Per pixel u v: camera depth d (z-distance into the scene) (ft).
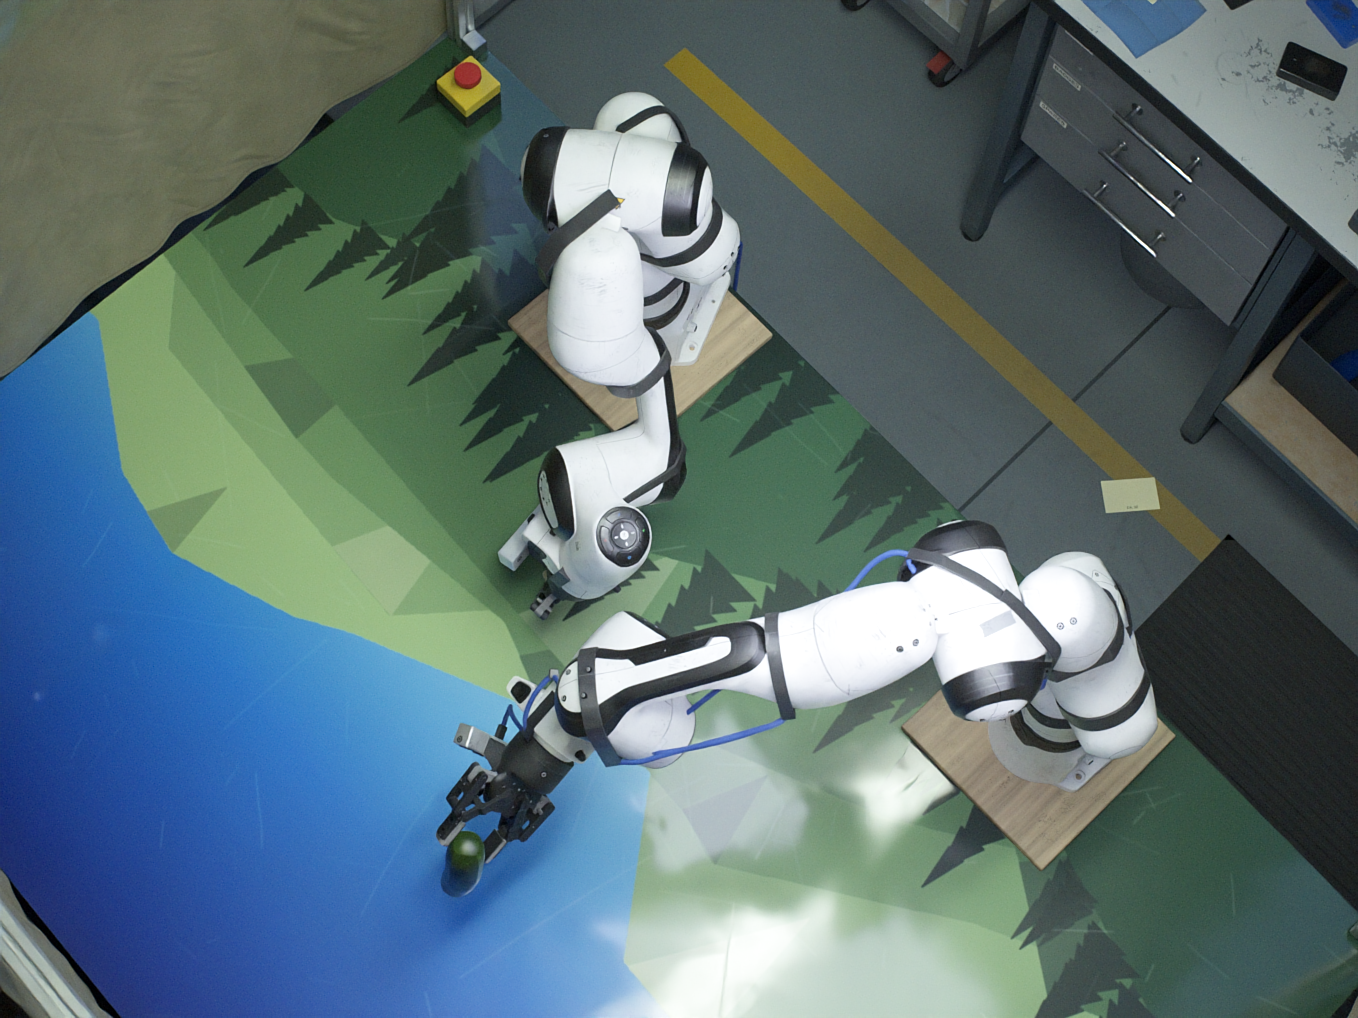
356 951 9.412
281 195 10.730
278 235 10.649
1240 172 11.068
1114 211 12.595
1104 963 9.541
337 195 10.743
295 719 9.777
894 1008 9.431
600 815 9.686
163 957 9.356
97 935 9.374
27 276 9.875
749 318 10.553
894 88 14.533
